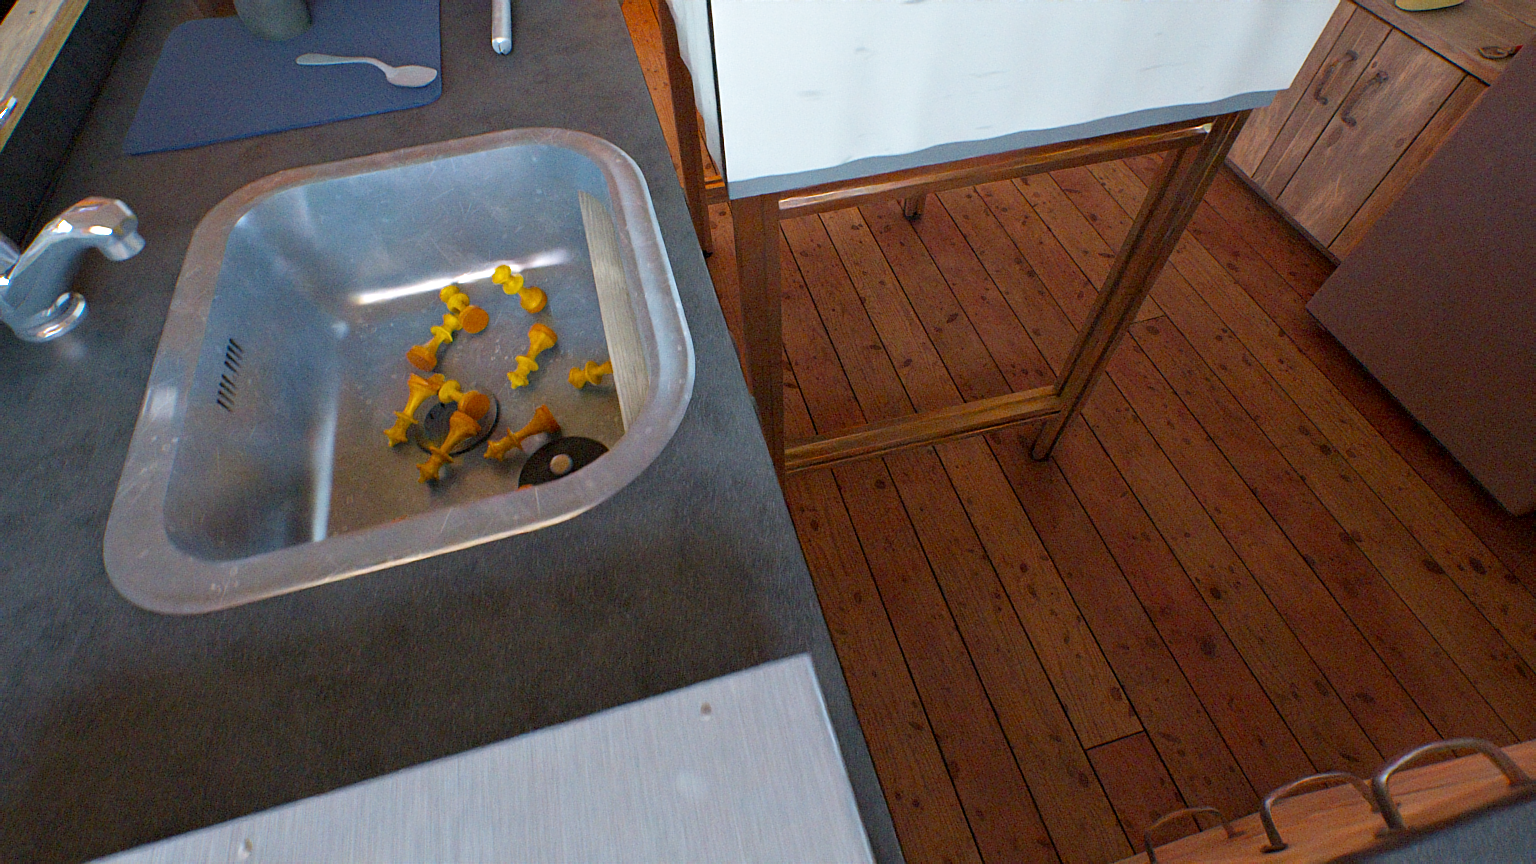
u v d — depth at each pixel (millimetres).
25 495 491
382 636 426
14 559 463
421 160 696
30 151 680
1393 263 1486
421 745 390
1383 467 1517
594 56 801
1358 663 1289
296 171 692
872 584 1406
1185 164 941
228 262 629
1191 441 1570
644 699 400
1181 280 1851
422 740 391
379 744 391
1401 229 1454
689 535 457
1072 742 1230
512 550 455
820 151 763
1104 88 783
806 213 851
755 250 881
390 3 884
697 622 424
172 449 507
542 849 268
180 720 402
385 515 643
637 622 425
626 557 450
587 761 285
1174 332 1751
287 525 600
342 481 662
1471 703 1244
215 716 402
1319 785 1181
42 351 569
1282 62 810
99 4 833
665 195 655
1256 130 1920
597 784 280
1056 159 872
